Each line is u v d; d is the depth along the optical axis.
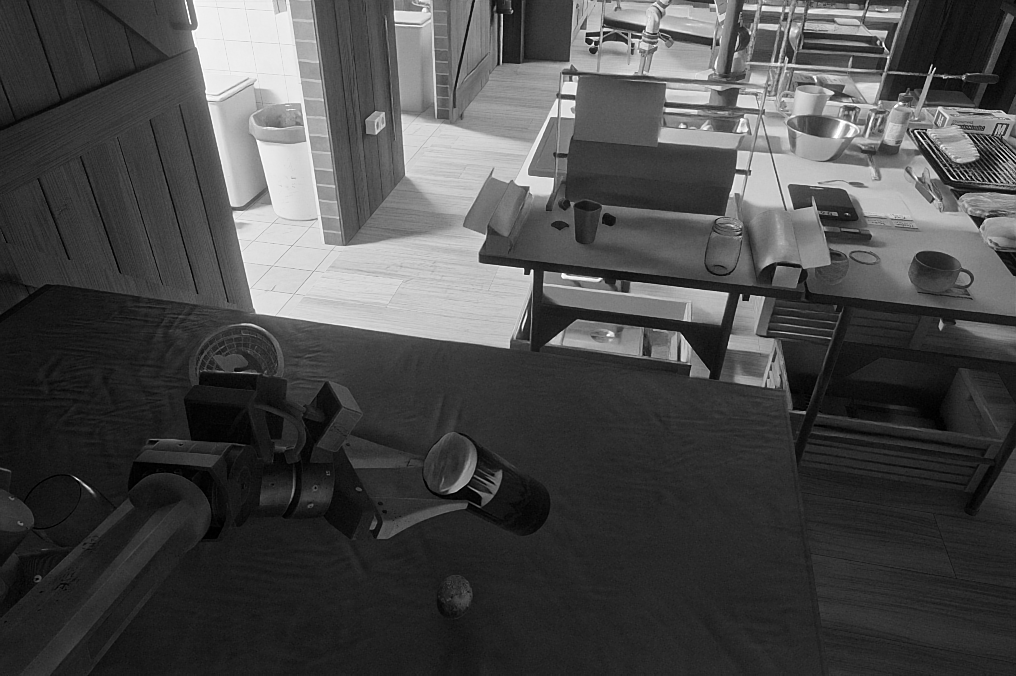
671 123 2.555
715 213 1.972
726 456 1.072
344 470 0.630
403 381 1.207
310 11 2.788
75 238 1.686
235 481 0.493
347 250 3.350
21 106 1.494
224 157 3.487
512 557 0.916
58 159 1.583
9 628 0.345
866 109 2.757
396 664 0.796
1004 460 1.956
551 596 0.870
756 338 2.810
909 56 4.159
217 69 3.651
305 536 0.939
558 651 0.812
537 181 2.186
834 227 1.916
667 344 2.572
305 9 2.788
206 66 3.654
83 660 0.352
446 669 0.792
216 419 0.552
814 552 1.970
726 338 1.922
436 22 4.556
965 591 1.874
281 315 2.893
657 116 1.855
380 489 1.008
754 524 0.967
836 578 1.901
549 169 2.213
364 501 0.602
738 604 0.865
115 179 1.788
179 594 0.865
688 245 1.857
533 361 1.259
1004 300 1.657
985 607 1.836
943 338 2.829
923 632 1.775
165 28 1.871
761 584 0.889
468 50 4.925
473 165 4.233
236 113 3.463
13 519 0.508
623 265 1.765
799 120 2.453
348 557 0.913
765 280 1.716
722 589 0.882
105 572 0.387
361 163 3.436
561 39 6.118
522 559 0.914
